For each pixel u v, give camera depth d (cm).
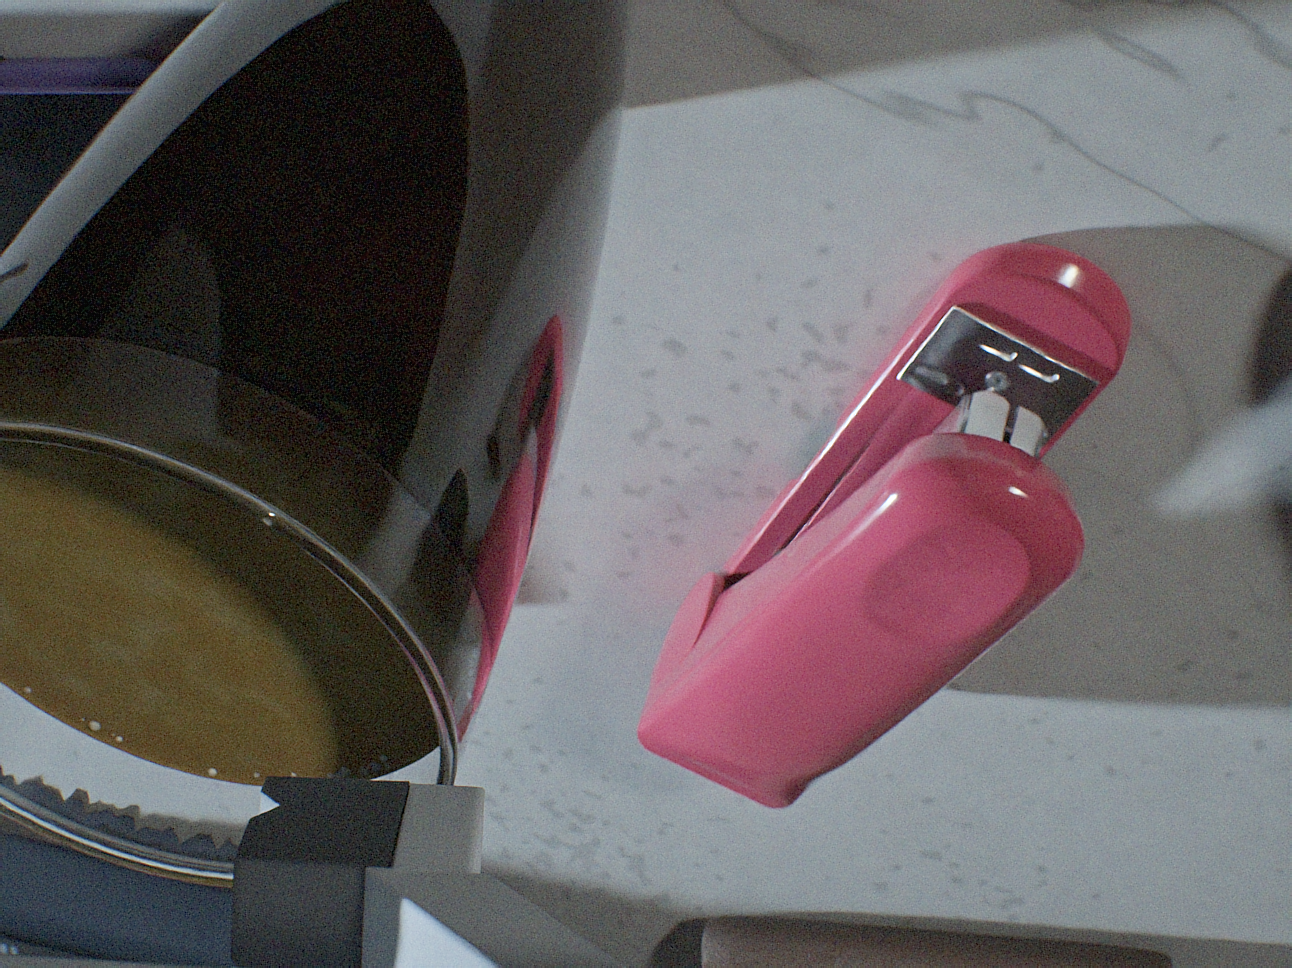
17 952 60.3
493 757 55.2
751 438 45.7
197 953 59.4
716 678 44.5
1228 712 47.9
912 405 43.1
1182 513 44.3
